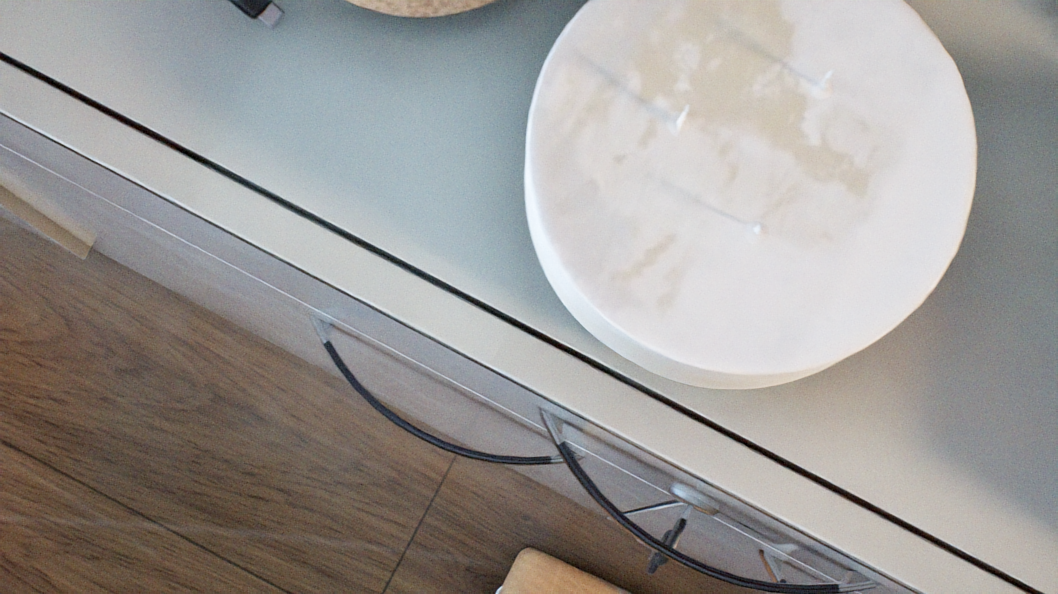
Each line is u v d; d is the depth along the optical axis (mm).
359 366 1248
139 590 1667
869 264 636
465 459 1683
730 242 637
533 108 642
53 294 1700
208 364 1693
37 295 1700
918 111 643
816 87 643
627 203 638
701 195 639
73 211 1190
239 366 1693
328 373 1692
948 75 643
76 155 745
